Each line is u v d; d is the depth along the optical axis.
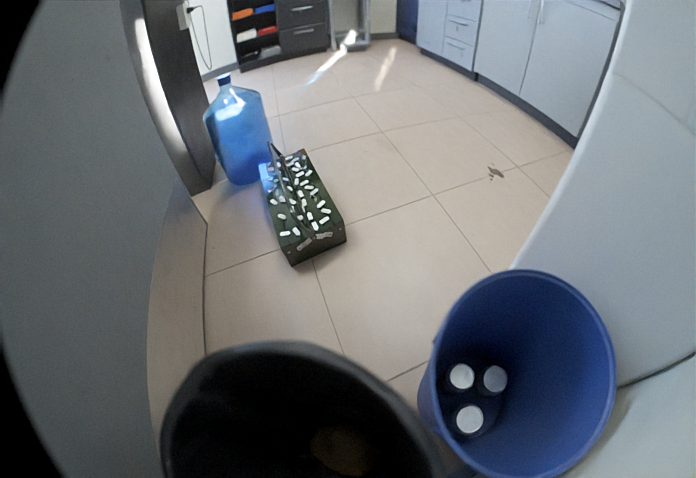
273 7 1.780
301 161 0.919
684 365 0.146
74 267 0.158
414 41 2.625
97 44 0.168
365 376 0.202
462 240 0.836
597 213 0.274
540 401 0.361
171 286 0.471
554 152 1.245
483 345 0.530
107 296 0.231
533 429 0.314
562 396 0.307
